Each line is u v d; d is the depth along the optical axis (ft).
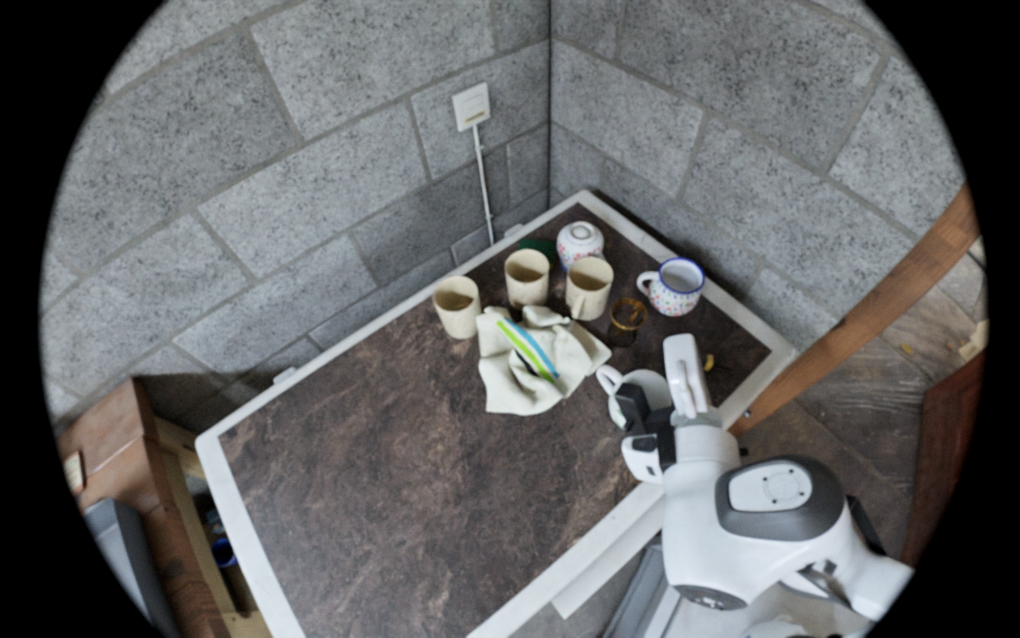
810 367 2.869
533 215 4.356
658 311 2.645
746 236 2.610
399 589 1.901
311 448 2.300
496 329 2.533
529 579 1.900
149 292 2.281
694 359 1.518
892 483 4.382
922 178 1.555
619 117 2.895
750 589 1.067
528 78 3.082
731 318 2.584
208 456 2.299
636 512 2.038
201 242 2.322
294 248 2.794
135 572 1.654
